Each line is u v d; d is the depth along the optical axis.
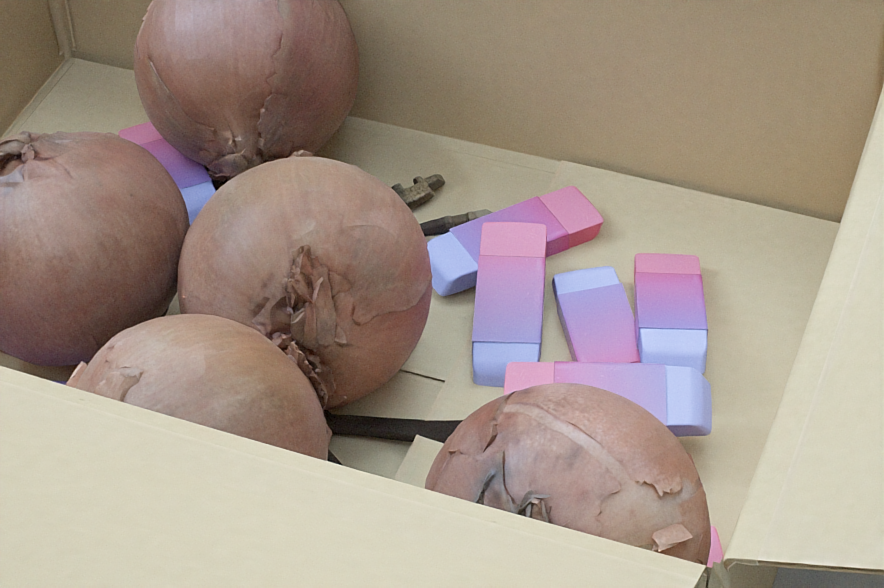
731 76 0.589
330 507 0.403
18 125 0.665
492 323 0.570
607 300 0.578
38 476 0.400
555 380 0.537
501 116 0.638
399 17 0.624
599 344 0.566
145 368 0.481
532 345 0.566
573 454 0.444
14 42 0.657
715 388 0.562
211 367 0.480
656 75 0.601
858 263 0.460
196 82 0.584
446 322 0.591
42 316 0.530
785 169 0.607
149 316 0.550
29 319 0.531
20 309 0.529
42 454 0.409
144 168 0.546
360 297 0.524
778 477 0.413
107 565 0.369
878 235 0.466
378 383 0.546
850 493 0.402
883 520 0.393
